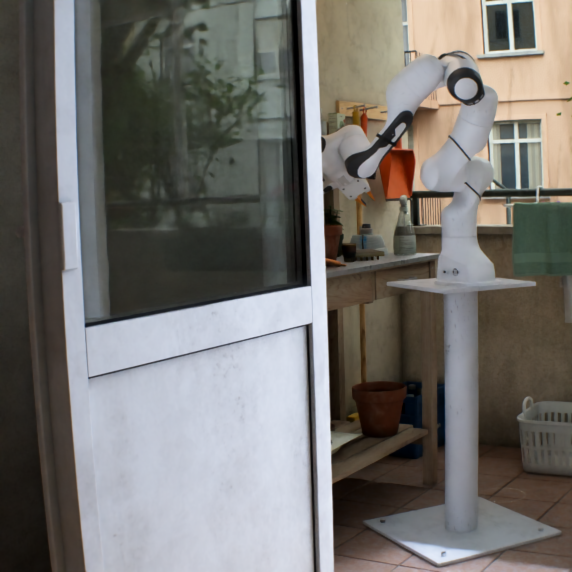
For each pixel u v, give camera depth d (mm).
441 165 2973
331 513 2695
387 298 4297
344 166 3040
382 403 3551
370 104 4105
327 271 3006
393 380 4366
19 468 2568
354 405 4078
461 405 3079
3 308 2517
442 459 4054
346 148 2955
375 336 4214
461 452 3094
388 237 4292
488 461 3982
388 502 3521
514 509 3349
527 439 3869
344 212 3971
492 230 4107
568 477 3677
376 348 4224
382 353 4271
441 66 2842
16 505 2557
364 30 4084
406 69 2861
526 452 3755
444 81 2865
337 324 3853
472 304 3055
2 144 2494
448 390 3101
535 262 3638
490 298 4167
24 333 2581
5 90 2492
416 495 3585
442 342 4311
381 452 3379
